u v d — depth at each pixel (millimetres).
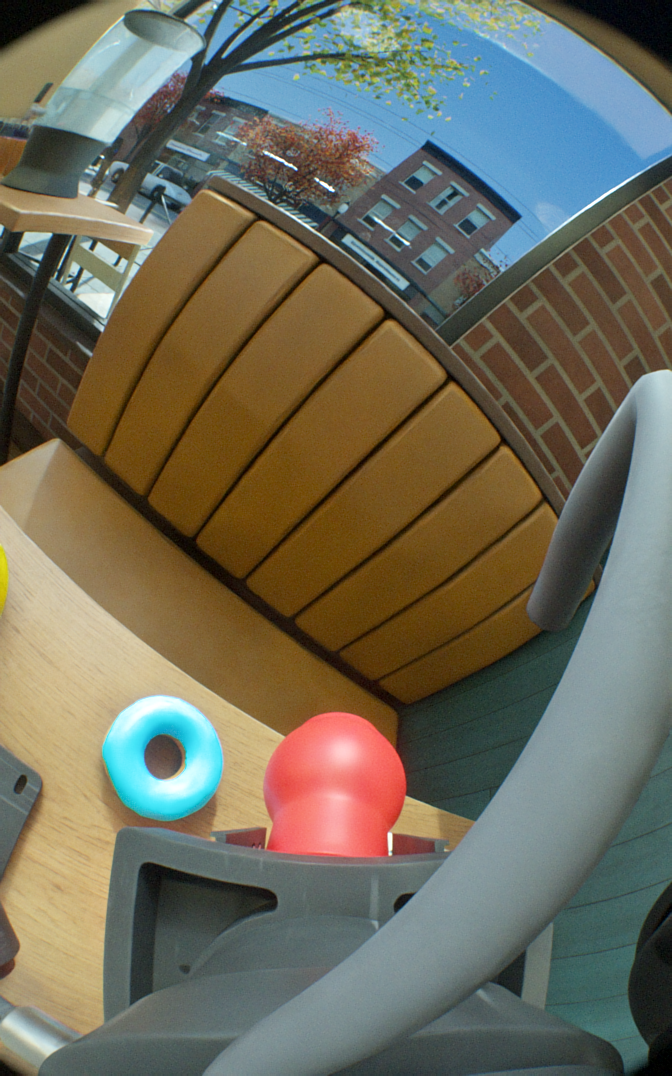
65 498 556
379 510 606
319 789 145
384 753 169
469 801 551
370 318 453
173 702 235
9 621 194
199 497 653
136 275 429
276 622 929
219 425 566
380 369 491
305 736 177
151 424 583
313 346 484
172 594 632
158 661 276
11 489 470
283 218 382
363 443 552
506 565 626
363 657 812
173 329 481
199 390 537
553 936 217
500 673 733
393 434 550
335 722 188
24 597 213
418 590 679
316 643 981
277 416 546
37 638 207
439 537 616
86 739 195
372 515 612
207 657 610
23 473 502
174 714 228
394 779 159
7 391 566
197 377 523
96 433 609
